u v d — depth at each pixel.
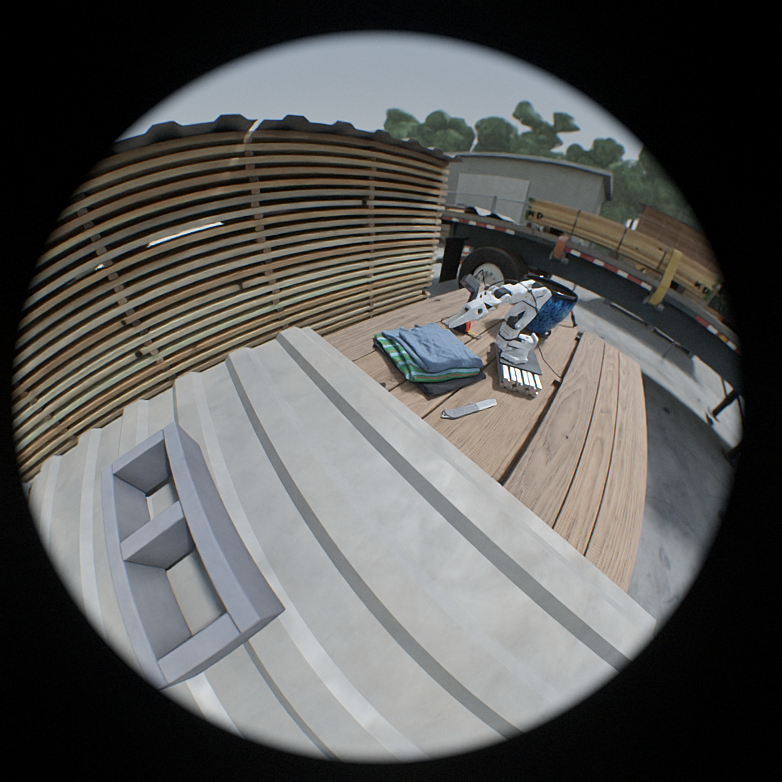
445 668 0.188
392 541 0.331
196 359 0.818
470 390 0.597
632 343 3.234
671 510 1.037
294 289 0.960
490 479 0.413
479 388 0.604
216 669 0.168
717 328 0.876
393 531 0.348
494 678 0.169
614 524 0.320
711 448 1.388
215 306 0.759
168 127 0.263
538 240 2.098
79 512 0.256
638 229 3.257
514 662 0.186
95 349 0.489
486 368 0.670
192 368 0.837
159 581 0.211
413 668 0.200
